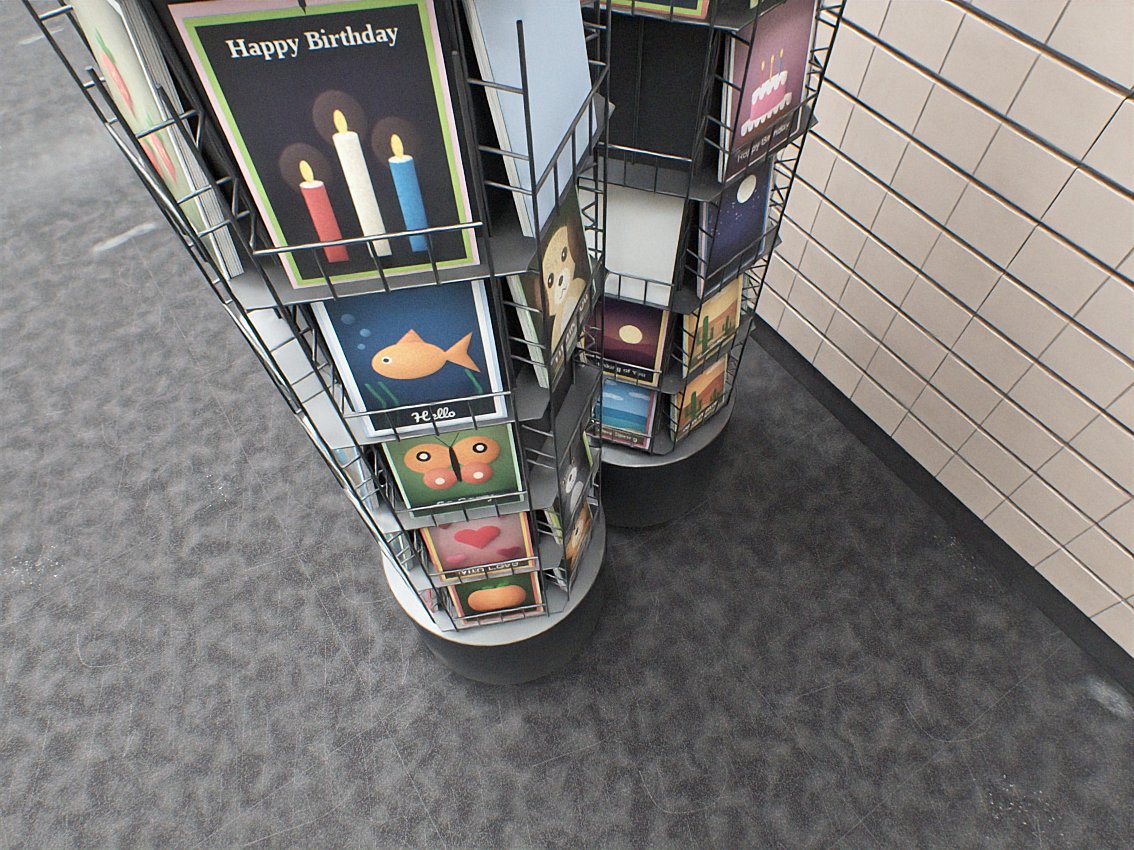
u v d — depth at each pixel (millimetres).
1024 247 1082
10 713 1421
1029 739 1344
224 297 1951
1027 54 950
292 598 1518
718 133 811
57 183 2197
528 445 810
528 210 506
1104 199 959
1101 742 1339
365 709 1400
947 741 1344
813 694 1391
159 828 1311
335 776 1343
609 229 919
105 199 2157
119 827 1314
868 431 1626
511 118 455
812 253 1465
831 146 1302
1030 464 1273
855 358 1514
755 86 764
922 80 1086
